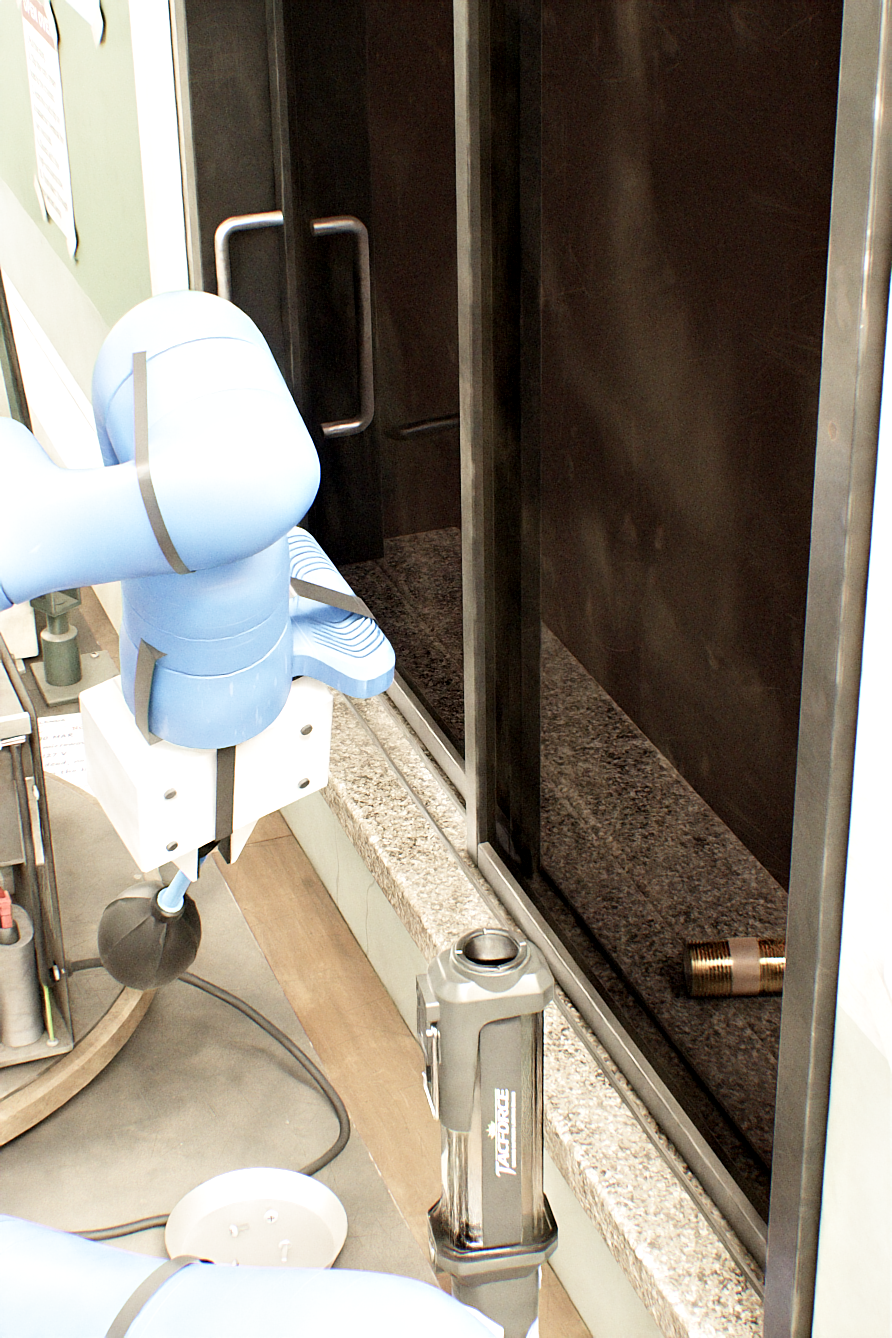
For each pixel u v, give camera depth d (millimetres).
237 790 1085
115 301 2060
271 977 1688
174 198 1814
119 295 2039
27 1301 826
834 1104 1013
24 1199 1488
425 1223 1467
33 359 2453
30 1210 1479
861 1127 992
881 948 945
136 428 874
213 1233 1440
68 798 1818
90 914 1681
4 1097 1508
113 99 1919
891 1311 997
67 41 2050
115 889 1707
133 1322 774
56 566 889
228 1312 745
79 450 2243
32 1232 871
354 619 1050
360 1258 1435
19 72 2294
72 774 1938
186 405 876
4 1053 1518
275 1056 1609
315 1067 1551
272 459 874
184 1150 1526
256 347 905
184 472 866
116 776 1062
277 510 884
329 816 1747
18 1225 882
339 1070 1600
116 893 1703
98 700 1059
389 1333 697
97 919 1675
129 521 877
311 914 1762
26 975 1501
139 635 988
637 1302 1299
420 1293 711
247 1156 1519
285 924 1752
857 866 951
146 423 874
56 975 1497
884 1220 988
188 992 1674
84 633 2155
